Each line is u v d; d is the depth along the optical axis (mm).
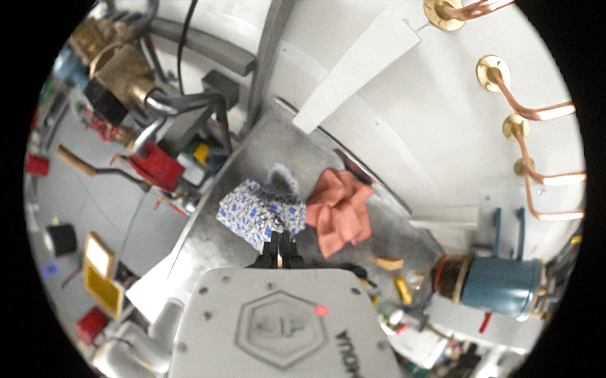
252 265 115
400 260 481
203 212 336
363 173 469
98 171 169
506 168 160
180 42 204
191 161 995
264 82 323
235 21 196
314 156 460
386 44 116
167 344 200
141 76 136
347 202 454
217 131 903
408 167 375
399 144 325
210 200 345
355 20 143
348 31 166
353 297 70
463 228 315
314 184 452
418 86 189
